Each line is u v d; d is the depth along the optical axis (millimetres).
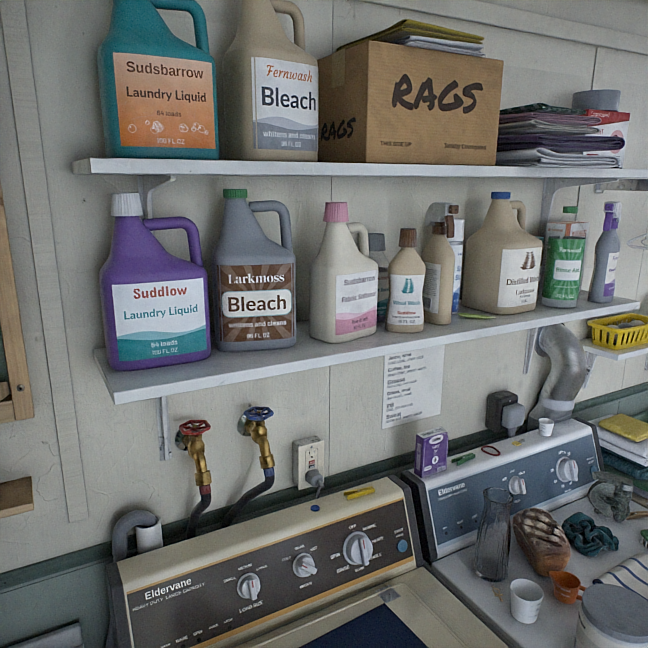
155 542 1103
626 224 1739
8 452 989
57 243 949
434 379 1475
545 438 1555
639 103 1633
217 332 1004
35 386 985
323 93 1054
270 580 1118
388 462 1456
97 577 1130
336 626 1095
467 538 1365
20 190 904
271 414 1152
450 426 1552
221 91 1026
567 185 1455
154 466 1135
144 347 899
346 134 1001
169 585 1027
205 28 867
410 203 1302
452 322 1221
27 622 1079
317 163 890
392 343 1064
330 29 1104
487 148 1088
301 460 1272
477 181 1390
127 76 791
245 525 1160
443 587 1228
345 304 1044
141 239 882
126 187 983
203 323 943
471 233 1421
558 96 1461
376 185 1244
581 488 1576
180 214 1042
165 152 839
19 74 863
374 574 1231
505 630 1114
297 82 923
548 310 1337
